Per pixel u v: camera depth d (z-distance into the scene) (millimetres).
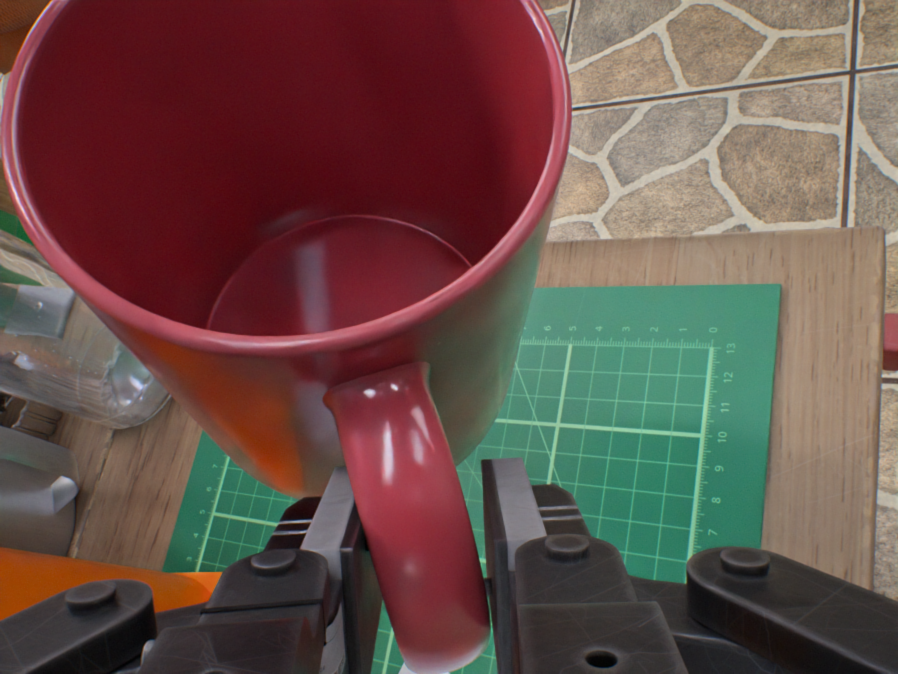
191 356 104
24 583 236
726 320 266
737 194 1134
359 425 109
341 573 99
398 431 108
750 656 80
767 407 251
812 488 239
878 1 1135
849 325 250
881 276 252
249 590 86
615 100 1290
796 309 260
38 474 382
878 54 1107
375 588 122
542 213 108
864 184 1054
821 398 247
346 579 99
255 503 333
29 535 362
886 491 920
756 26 1214
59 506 373
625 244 297
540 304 302
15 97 113
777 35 1192
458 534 107
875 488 239
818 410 246
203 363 105
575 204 1257
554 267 309
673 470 257
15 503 359
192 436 368
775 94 1160
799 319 258
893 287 993
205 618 81
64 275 103
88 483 390
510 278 113
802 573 83
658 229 1174
